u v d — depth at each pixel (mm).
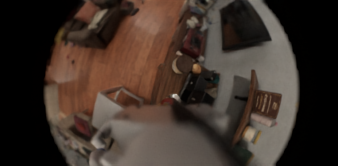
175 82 498
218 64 614
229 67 489
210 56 739
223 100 501
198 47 672
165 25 1175
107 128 377
